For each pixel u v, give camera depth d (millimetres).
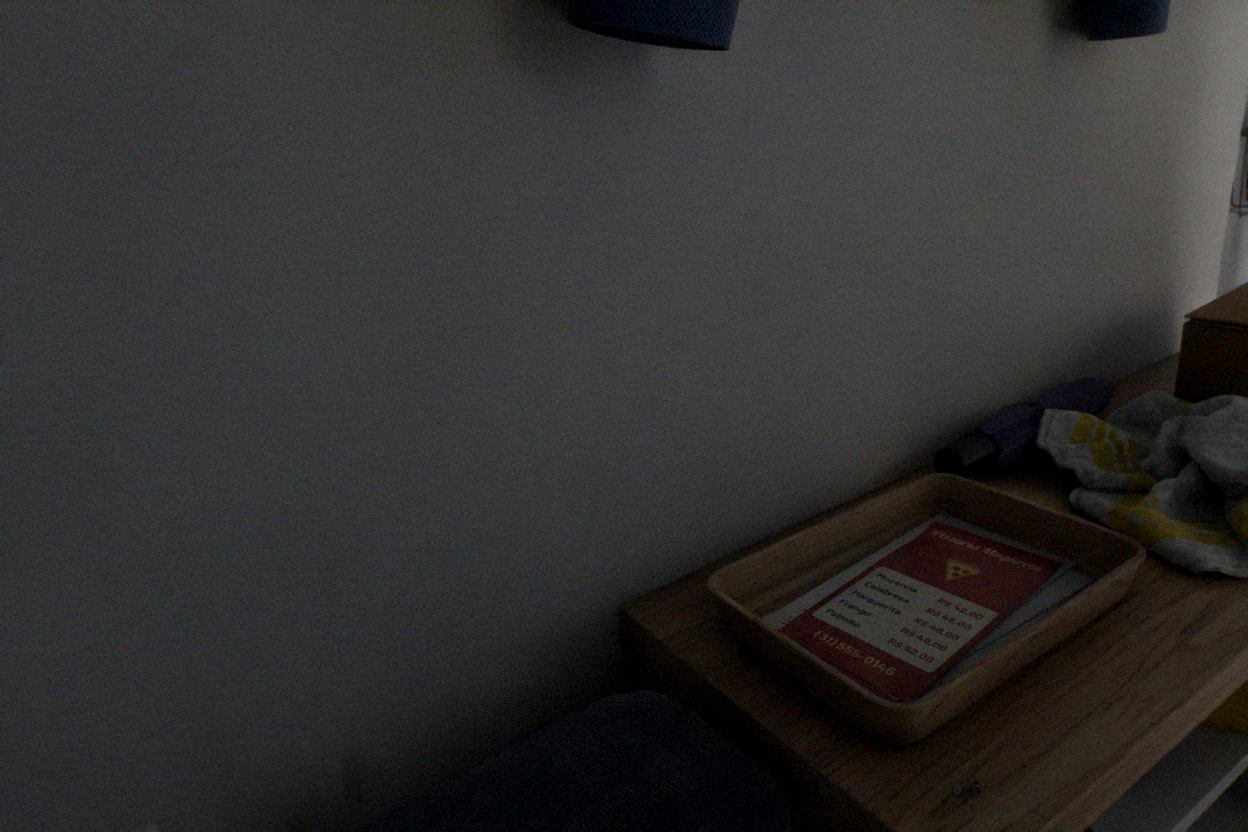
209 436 460
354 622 534
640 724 539
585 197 555
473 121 501
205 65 418
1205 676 530
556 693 642
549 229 545
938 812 450
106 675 459
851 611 609
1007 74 771
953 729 506
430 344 518
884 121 696
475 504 563
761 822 463
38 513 423
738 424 685
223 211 438
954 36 719
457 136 497
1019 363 897
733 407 677
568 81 529
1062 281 905
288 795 537
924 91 714
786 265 673
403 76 472
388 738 568
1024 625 584
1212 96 992
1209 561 624
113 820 479
